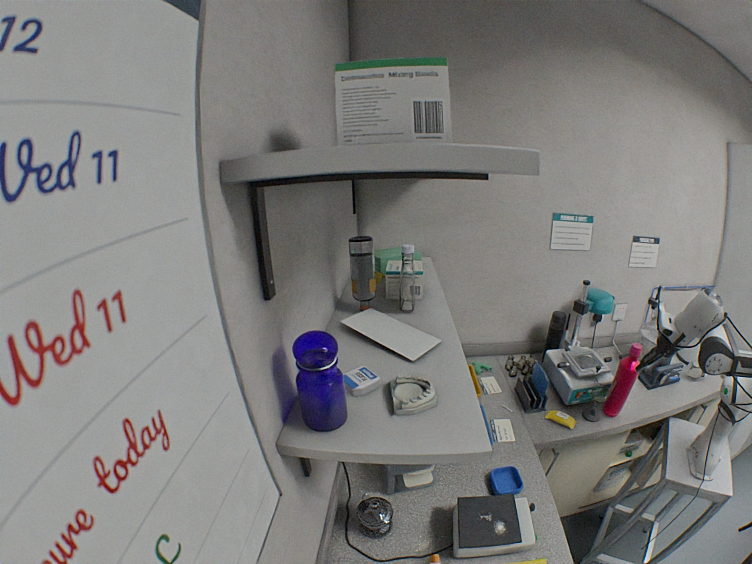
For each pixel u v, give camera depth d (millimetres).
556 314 1119
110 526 87
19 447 53
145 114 136
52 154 78
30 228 73
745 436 666
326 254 679
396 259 1023
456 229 1152
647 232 1032
